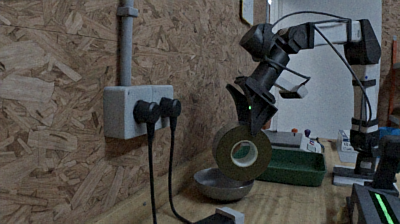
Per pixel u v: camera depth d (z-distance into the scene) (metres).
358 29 0.723
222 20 1.021
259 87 0.645
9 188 0.313
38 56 0.344
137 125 0.495
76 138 0.421
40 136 0.357
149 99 0.525
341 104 2.567
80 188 0.434
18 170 0.326
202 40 0.860
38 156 0.356
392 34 2.438
